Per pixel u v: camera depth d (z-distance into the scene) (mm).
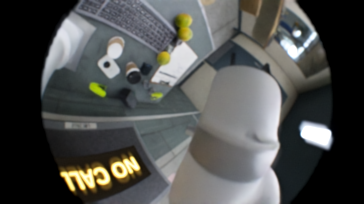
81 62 110
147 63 367
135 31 190
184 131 762
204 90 1785
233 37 1575
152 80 479
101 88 251
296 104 704
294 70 635
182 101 1389
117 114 335
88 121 167
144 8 135
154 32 241
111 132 184
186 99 1689
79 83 143
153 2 137
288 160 278
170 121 708
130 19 143
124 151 180
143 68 349
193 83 1904
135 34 200
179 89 1840
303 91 537
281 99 1032
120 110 368
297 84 686
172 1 163
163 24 236
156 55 363
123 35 184
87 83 183
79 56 86
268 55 1179
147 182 151
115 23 116
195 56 535
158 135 482
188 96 1920
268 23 549
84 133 94
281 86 1032
